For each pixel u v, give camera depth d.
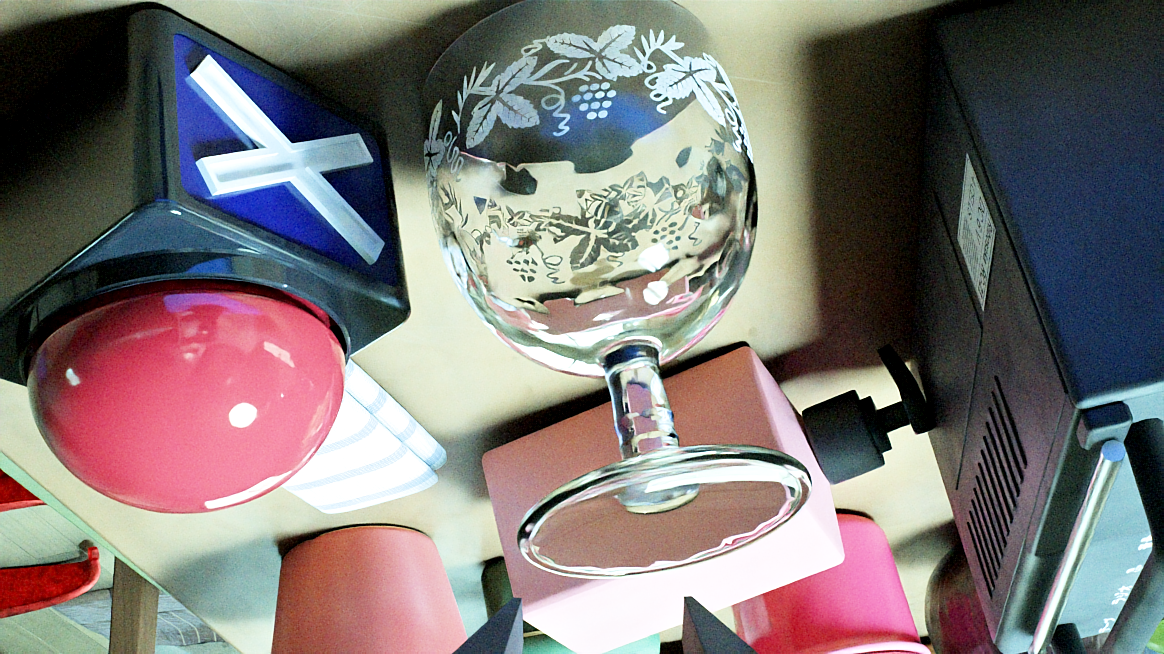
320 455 0.614
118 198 0.388
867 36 0.481
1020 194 0.438
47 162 0.418
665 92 0.422
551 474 0.647
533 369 0.630
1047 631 0.541
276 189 0.419
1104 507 0.441
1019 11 0.468
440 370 0.617
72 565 2.385
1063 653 0.580
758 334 0.638
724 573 0.637
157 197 0.382
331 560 0.720
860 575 0.799
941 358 0.584
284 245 0.409
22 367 0.416
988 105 0.454
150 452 0.395
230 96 0.420
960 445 0.585
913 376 0.666
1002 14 0.469
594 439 0.646
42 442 0.612
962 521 0.624
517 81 0.425
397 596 0.710
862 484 0.800
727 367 0.637
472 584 0.825
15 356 0.426
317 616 0.703
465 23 0.444
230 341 0.392
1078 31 0.461
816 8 0.466
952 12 0.478
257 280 0.401
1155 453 0.420
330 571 0.716
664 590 0.637
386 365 0.606
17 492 2.101
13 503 2.073
